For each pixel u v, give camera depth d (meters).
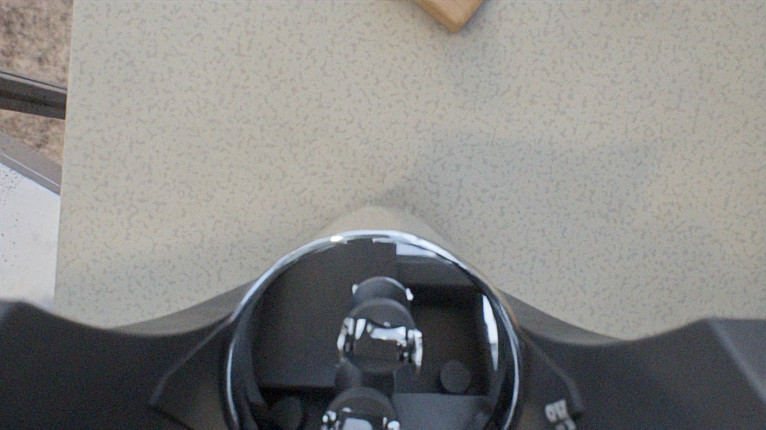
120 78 0.176
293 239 0.185
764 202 0.188
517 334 0.072
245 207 0.183
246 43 0.175
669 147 0.185
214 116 0.178
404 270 0.077
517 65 0.179
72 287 0.185
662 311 0.193
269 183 0.182
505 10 0.176
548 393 0.067
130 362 0.051
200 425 0.070
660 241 0.189
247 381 0.079
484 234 0.187
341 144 0.181
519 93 0.180
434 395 0.080
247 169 0.181
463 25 0.166
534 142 0.183
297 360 0.079
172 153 0.180
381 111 0.180
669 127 0.184
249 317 0.077
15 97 0.446
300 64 0.177
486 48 0.178
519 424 0.080
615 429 0.051
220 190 0.182
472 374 0.080
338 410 0.071
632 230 0.188
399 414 0.081
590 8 0.177
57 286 0.185
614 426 0.051
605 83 0.181
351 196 0.184
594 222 0.188
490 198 0.185
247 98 0.178
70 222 0.182
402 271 0.077
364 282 0.077
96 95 0.176
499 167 0.184
